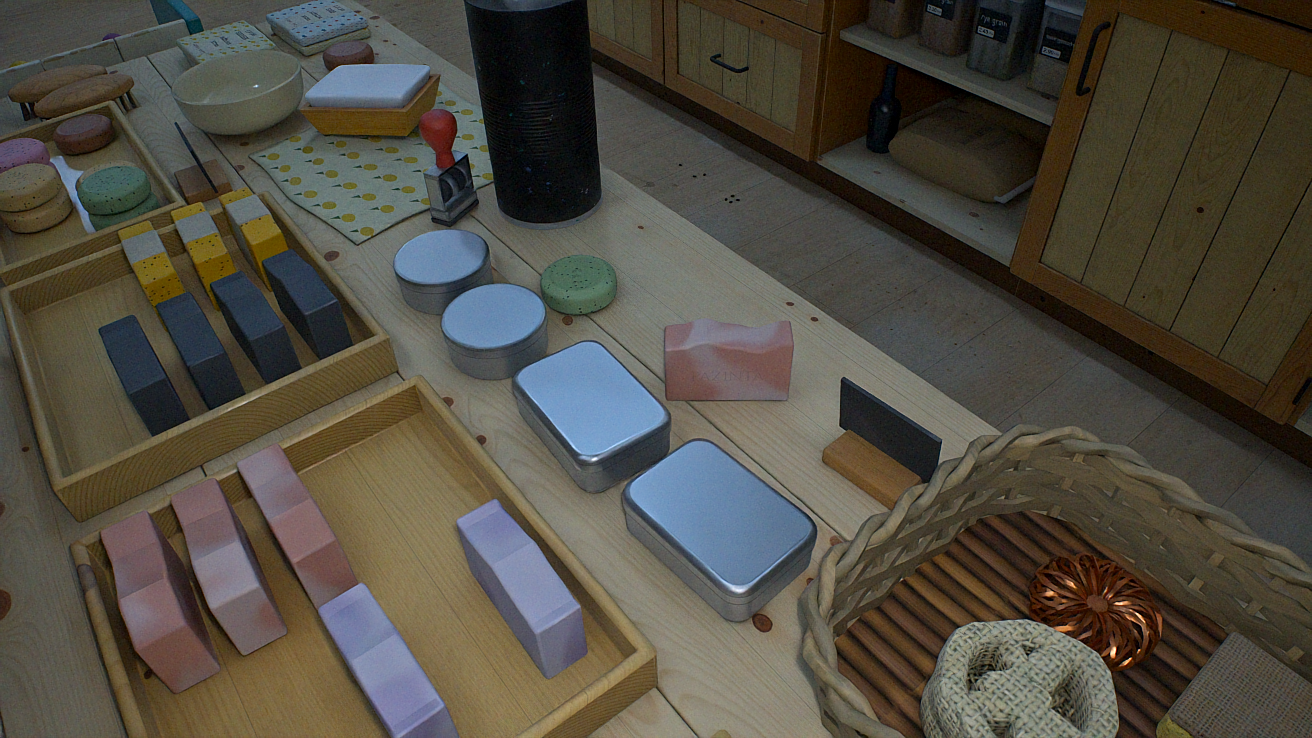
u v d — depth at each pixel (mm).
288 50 1118
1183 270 1525
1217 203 1424
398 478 561
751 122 2307
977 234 1917
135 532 468
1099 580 463
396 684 401
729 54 2266
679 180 2345
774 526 490
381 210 811
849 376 634
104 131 910
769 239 2128
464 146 899
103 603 465
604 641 472
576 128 734
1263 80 1284
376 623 424
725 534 487
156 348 664
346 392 629
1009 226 1938
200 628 459
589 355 602
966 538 517
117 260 726
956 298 1941
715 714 447
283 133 942
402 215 802
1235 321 1486
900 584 494
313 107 898
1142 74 1432
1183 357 1592
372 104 887
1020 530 520
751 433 594
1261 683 408
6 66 3124
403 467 568
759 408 612
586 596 472
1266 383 1487
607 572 514
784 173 2360
